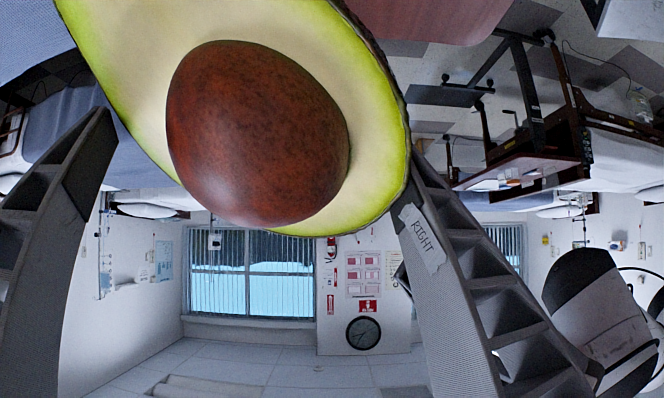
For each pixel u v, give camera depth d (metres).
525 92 1.052
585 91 1.536
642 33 0.286
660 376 0.178
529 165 1.058
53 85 1.385
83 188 0.051
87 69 1.334
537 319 0.053
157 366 2.965
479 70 1.463
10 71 0.328
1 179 1.085
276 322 4.109
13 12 0.199
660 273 1.642
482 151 3.193
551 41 1.050
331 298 3.864
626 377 0.133
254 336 4.210
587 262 0.221
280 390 2.736
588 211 2.786
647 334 0.142
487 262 0.063
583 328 0.196
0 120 1.187
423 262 0.064
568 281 0.230
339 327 3.822
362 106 0.053
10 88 1.197
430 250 0.061
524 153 0.951
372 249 3.924
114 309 2.649
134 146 0.964
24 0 0.193
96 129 0.054
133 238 3.117
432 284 0.060
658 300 0.291
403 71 1.680
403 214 0.072
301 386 2.847
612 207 2.447
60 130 0.916
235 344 4.088
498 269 0.061
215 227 4.494
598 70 1.249
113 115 0.917
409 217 0.069
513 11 1.014
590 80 1.386
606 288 0.194
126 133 0.911
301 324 4.101
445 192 0.069
